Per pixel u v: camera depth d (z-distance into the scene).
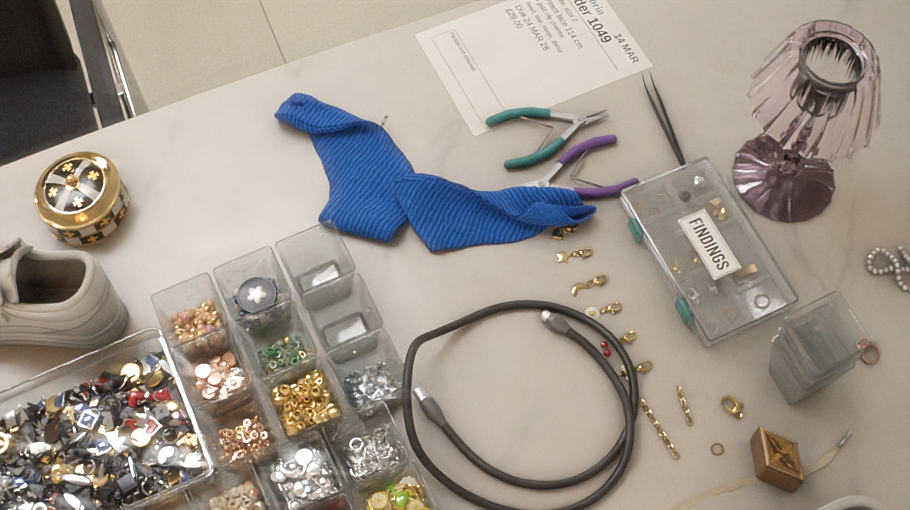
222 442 0.977
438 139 1.144
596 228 1.090
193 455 0.971
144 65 2.155
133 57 2.166
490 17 1.218
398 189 1.090
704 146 1.132
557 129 1.146
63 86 1.559
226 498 0.939
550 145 1.125
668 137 1.134
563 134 1.134
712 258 1.044
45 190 1.076
